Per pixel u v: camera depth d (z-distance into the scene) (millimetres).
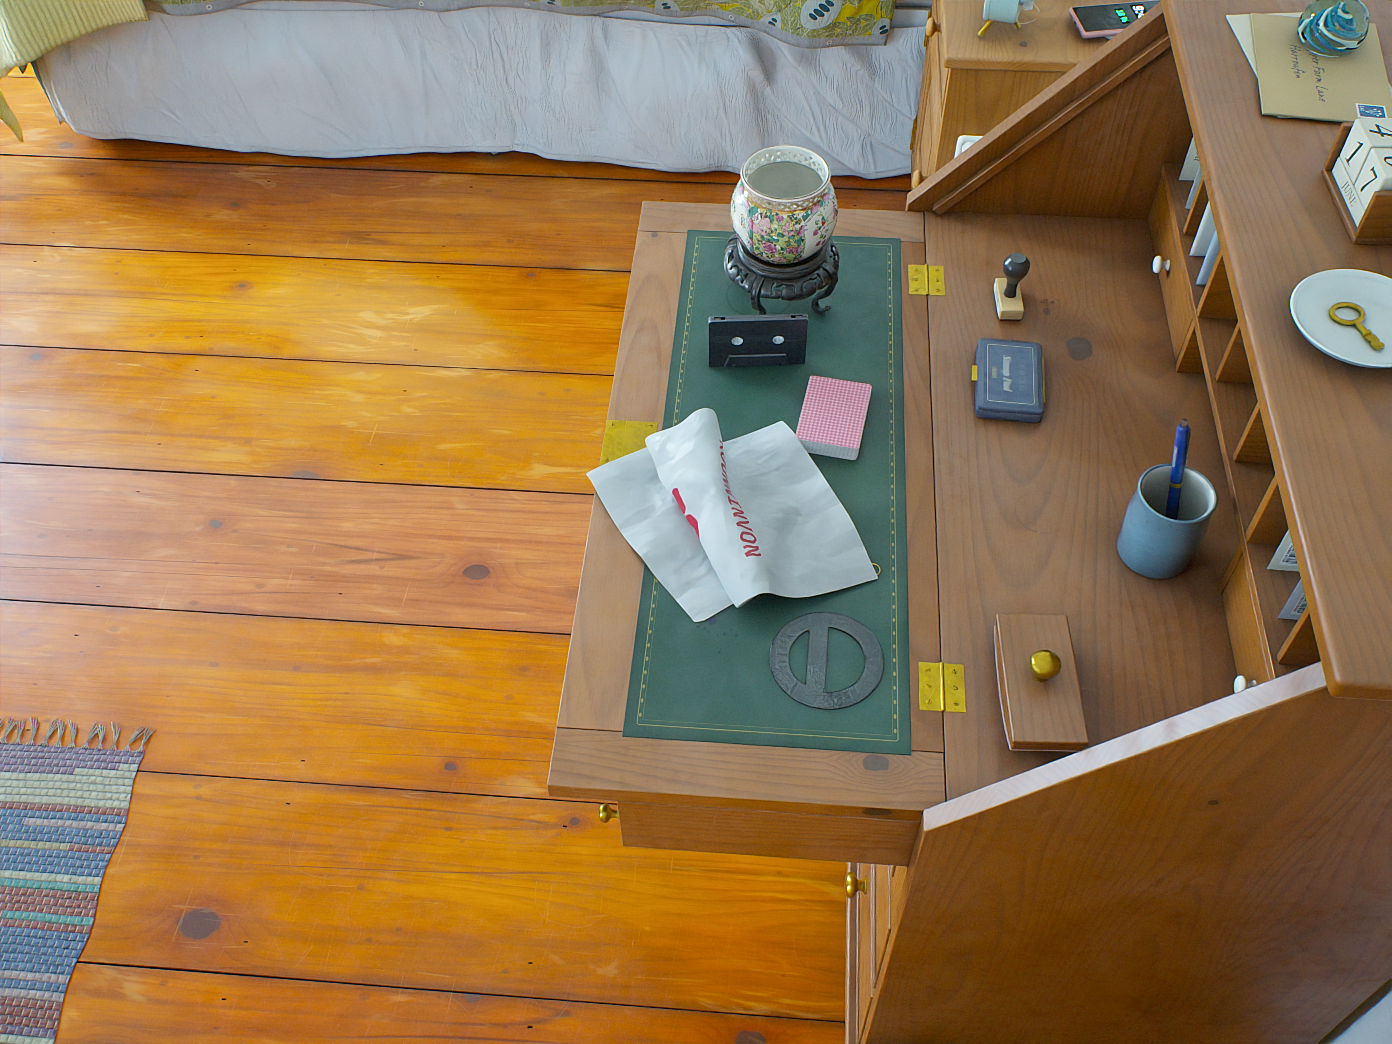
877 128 2682
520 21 2582
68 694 2047
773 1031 1720
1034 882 1119
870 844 1137
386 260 2654
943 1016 1396
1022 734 1089
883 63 2588
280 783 1949
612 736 1129
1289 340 1013
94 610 2143
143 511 2267
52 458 2343
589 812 1913
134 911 1832
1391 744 901
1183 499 1216
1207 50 1250
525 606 2135
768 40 2574
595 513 1278
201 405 2417
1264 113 1181
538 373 2455
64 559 2206
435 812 1917
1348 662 837
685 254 1505
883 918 1376
